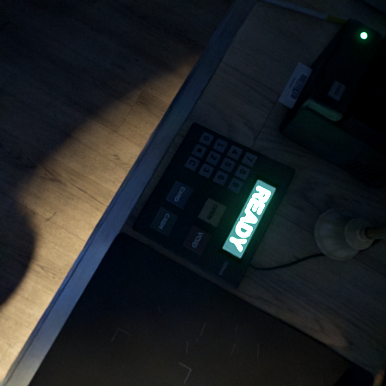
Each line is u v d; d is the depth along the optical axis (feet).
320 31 1.596
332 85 1.128
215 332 1.321
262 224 1.258
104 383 1.253
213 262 1.240
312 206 1.452
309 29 1.593
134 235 1.360
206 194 1.314
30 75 4.183
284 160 1.474
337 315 1.387
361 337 1.382
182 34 4.472
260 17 1.578
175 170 1.357
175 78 4.361
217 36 1.540
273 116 1.502
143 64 4.350
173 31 4.467
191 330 1.314
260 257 1.395
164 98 4.302
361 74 1.161
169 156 1.427
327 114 1.155
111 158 4.112
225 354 1.311
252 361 1.317
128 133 4.183
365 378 1.348
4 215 3.884
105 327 1.285
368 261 1.437
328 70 1.152
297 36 1.580
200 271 1.363
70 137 4.105
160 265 1.342
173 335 1.304
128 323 1.296
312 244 1.425
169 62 4.389
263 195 1.284
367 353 1.374
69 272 1.314
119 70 4.305
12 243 3.843
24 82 4.161
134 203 1.381
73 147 4.089
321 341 1.364
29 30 4.276
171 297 1.327
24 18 4.296
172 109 1.462
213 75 1.506
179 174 1.350
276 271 1.392
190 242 1.248
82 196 4.005
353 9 1.634
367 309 1.403
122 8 4.450
